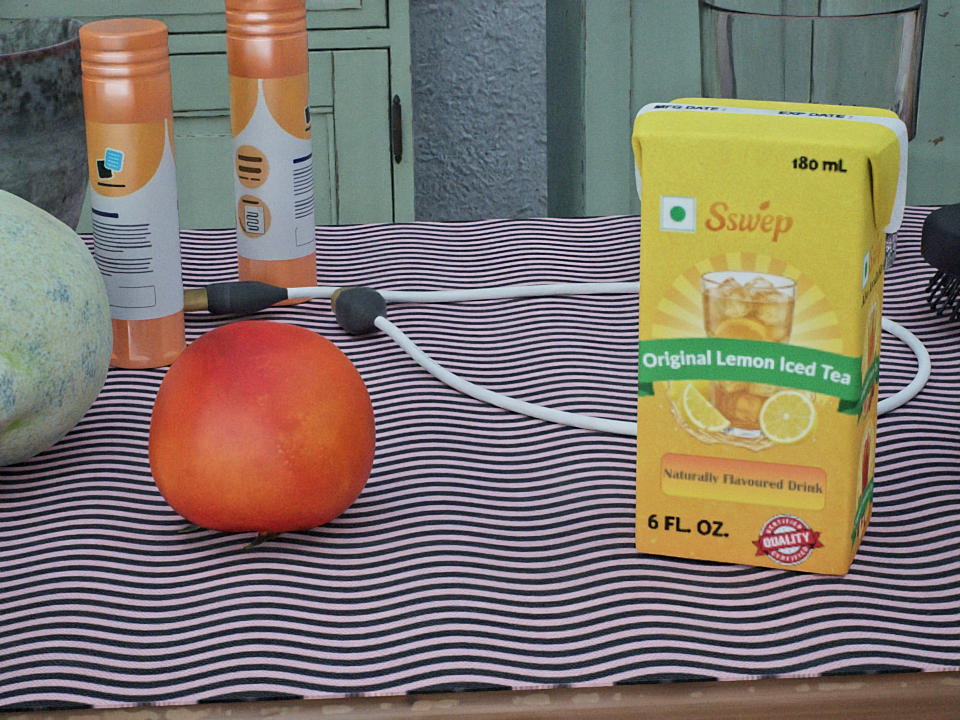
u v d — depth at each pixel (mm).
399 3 2718
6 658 519
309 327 745
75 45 727
